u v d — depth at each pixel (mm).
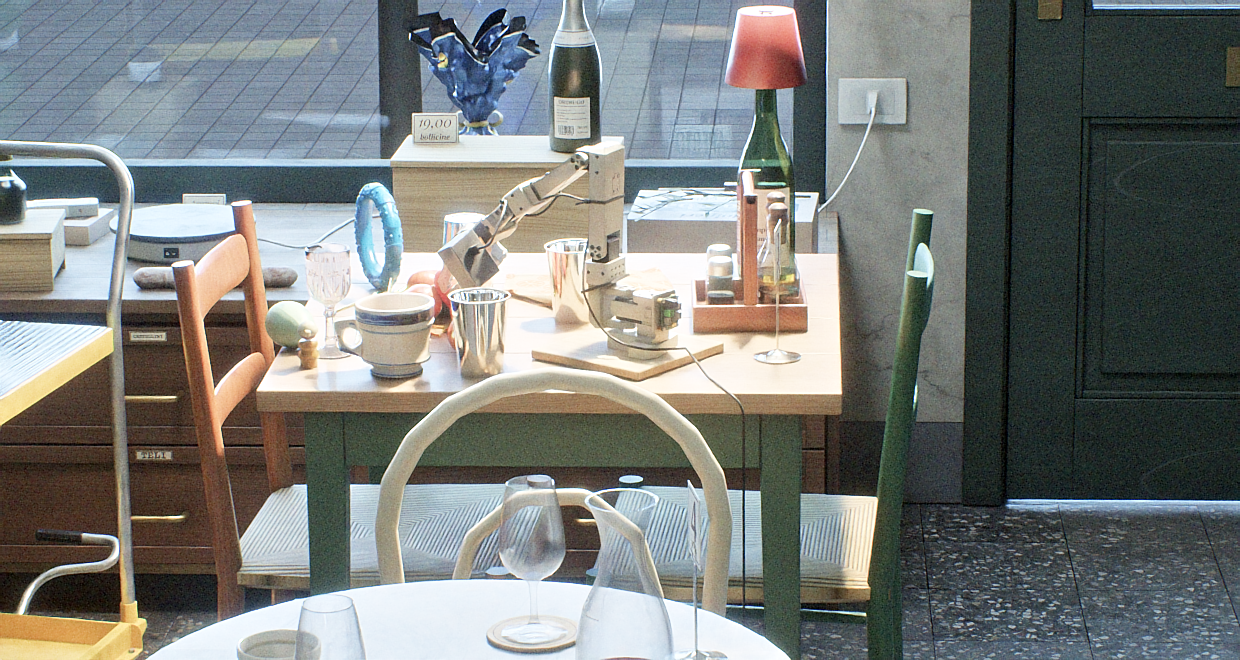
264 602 5604
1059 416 6037
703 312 4352
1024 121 5897
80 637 5128
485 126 5724
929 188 5940
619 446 4166
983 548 5848
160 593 5611
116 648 5056
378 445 4185
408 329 4138
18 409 4611
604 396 3775
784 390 4093
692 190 5485
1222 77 5855
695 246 5413
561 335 4356
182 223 5700
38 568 5570
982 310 5977
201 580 5601
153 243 5630
